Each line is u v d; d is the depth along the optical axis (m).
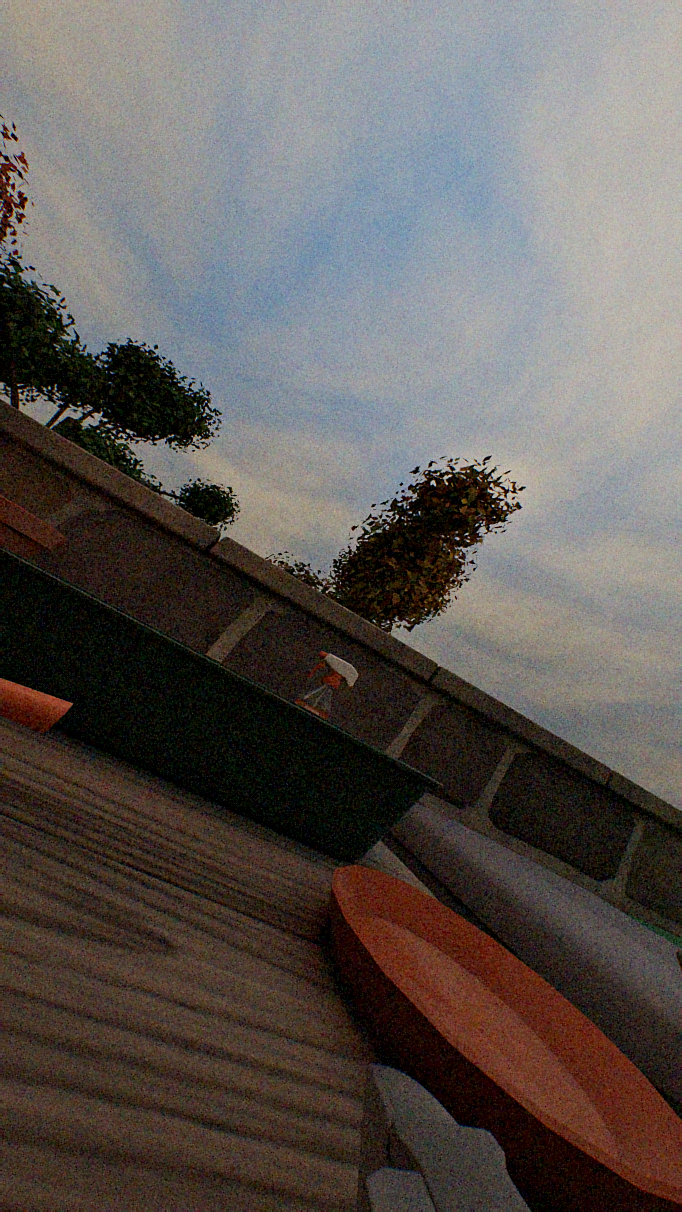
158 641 0.246
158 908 0.129
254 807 0.253
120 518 0.734
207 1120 0.078
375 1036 0.123
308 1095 0.094
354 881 0.197
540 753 0.943
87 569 0.696
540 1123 0.096
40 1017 0.080
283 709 0.262
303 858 0.236
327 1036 0.114
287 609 0.812
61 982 0.089
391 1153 0.052
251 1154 0.076
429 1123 0.054
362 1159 0.058
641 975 0.307
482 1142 0.052
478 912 0.419
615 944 0.350
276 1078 0.094
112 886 0.128
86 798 0.173
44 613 0.231
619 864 0.949
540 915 0.380
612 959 0.324
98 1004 0.089
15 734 0.197
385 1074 0.067
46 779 0.171
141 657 0.242
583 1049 0.158
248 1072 0.092
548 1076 0.142
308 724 0.266
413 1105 0.059
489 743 0.889
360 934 0.138
